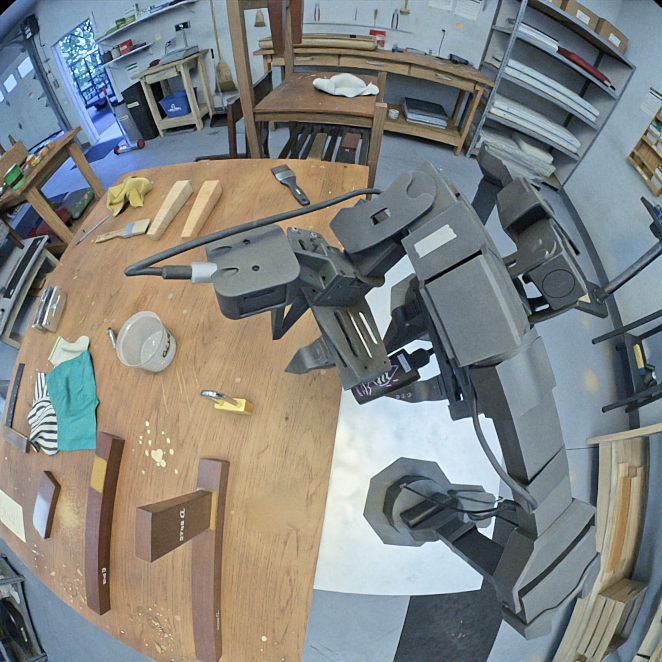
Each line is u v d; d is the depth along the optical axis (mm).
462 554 259
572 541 124
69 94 1447
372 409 599
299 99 665
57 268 559
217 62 1734
